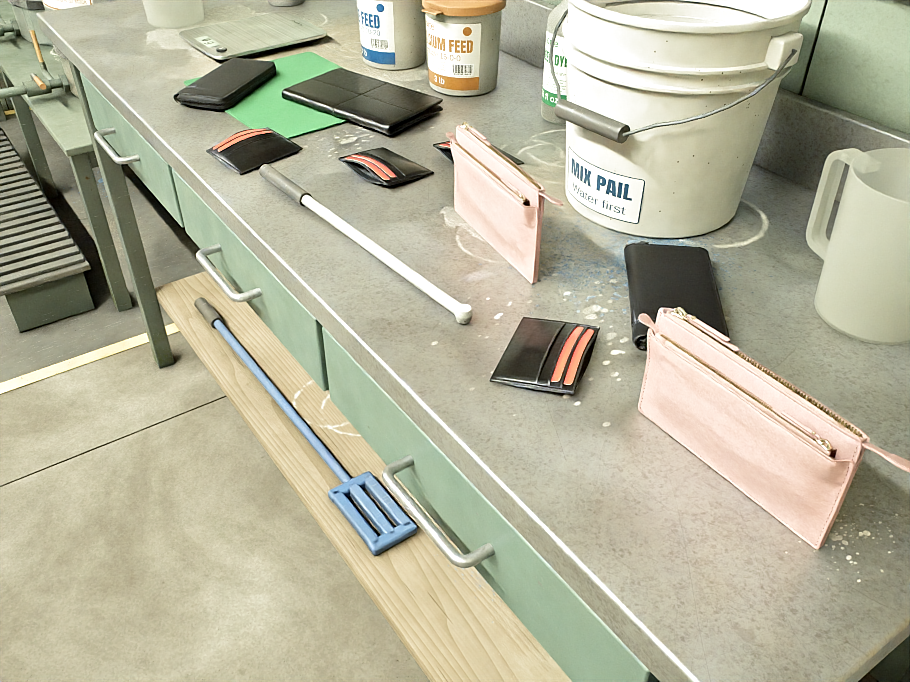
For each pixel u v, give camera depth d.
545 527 0.603
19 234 2.335
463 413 0.700
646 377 0.677
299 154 1.103
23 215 2.412
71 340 2.207
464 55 1.222
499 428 0.685
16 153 2.762
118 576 1.613
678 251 0.870
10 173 2.618
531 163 1.084
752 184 1.038
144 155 1.391
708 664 0.517
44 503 1.759
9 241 2.288
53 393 2.040
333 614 1.546
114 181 1.796
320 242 0.923
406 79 1.327
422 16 1.328
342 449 1.580
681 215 0.906
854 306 0.827
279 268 0.903
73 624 1.529
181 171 1.106
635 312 0.788
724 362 0.593
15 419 1.965
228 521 1.721
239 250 1.117
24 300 2.188
